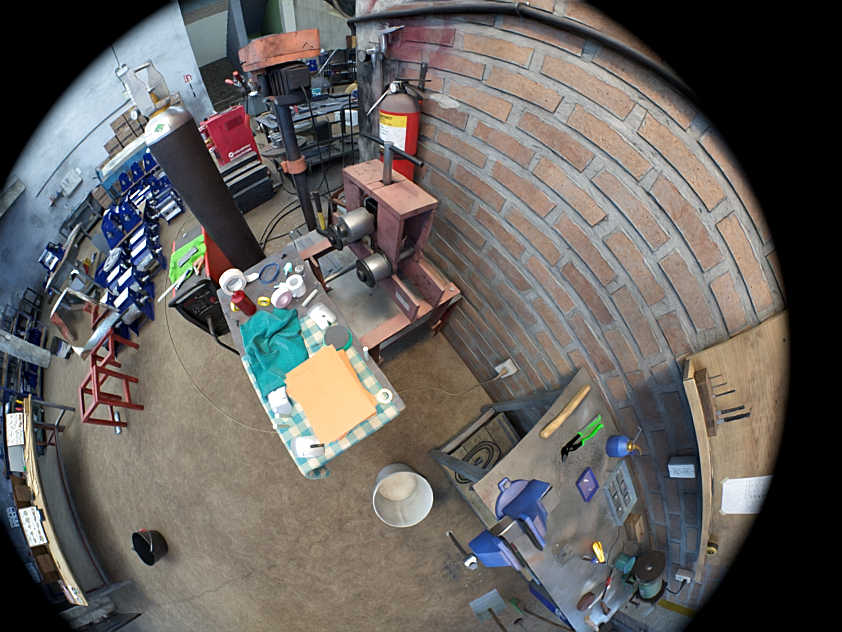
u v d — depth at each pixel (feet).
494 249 2.564
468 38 0.652
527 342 2.964
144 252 4.949
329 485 4.298
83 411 2.765
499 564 1.192
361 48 1.340
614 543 1.336
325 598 3.415
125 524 3.265
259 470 4.311
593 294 1.660
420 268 2.236
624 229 1.031
